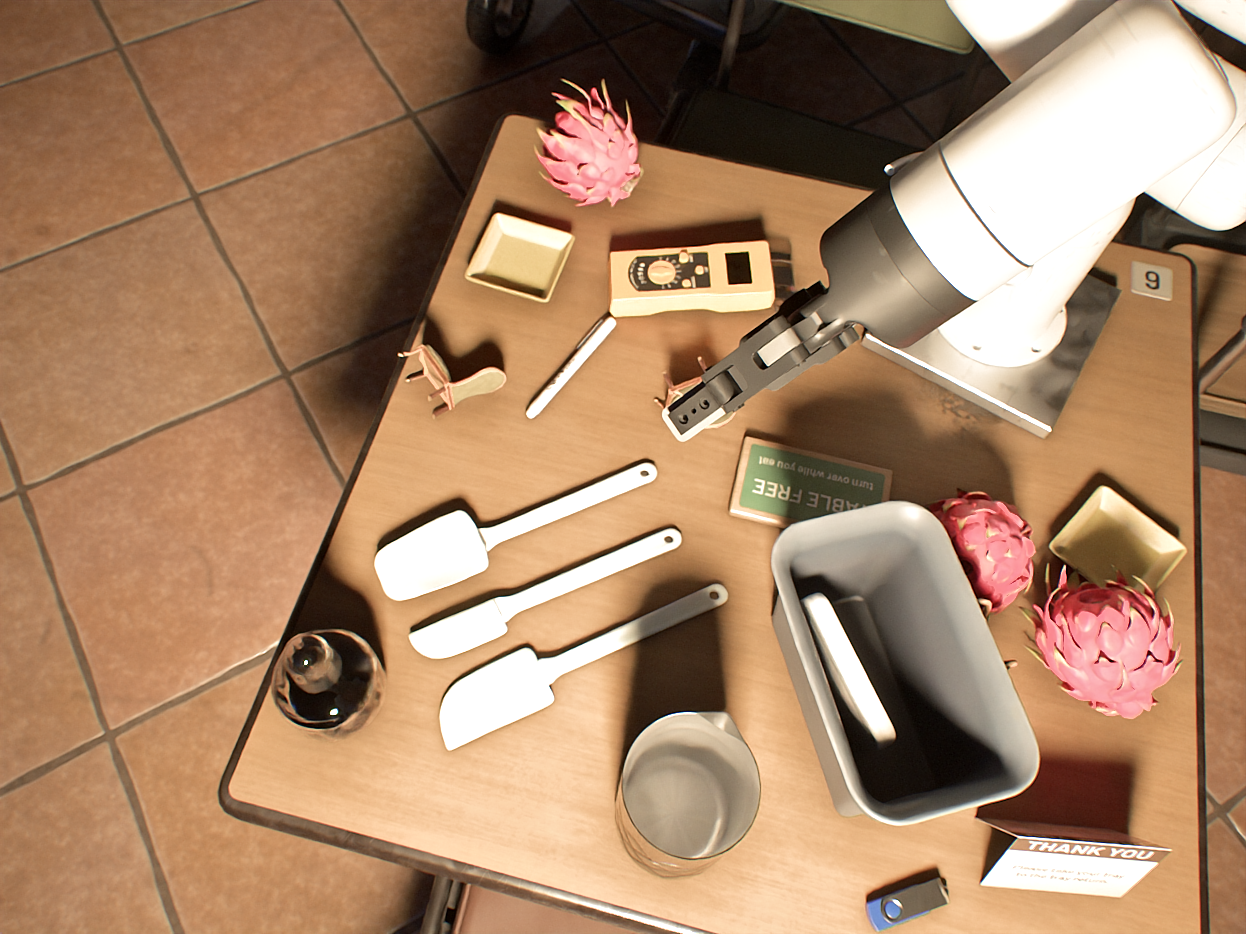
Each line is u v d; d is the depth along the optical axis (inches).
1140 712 30.92
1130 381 38.37
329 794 30.53
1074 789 31.44
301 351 70.78
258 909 54.70
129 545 63.81
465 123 81.09
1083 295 39.23
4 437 66.97
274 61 83.33
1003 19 18.90
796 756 31.55
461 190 78.05
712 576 34.15
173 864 55.55
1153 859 28.11
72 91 80.97
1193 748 32.16
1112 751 32.02
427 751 31.20
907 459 36.49
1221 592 65.16
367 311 72.53
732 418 37.00
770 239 40.86
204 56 83.28
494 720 31.43
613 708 32.00
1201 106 16.46
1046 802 31.23
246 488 65.88
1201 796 31.52
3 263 73.19
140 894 54.82
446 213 76.88
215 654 60.87
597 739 31.55
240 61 83.18
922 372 37.87
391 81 82.93
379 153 79.30
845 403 37.47
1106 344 39.10
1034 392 37.13
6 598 61.96
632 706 32.05
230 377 69.61
